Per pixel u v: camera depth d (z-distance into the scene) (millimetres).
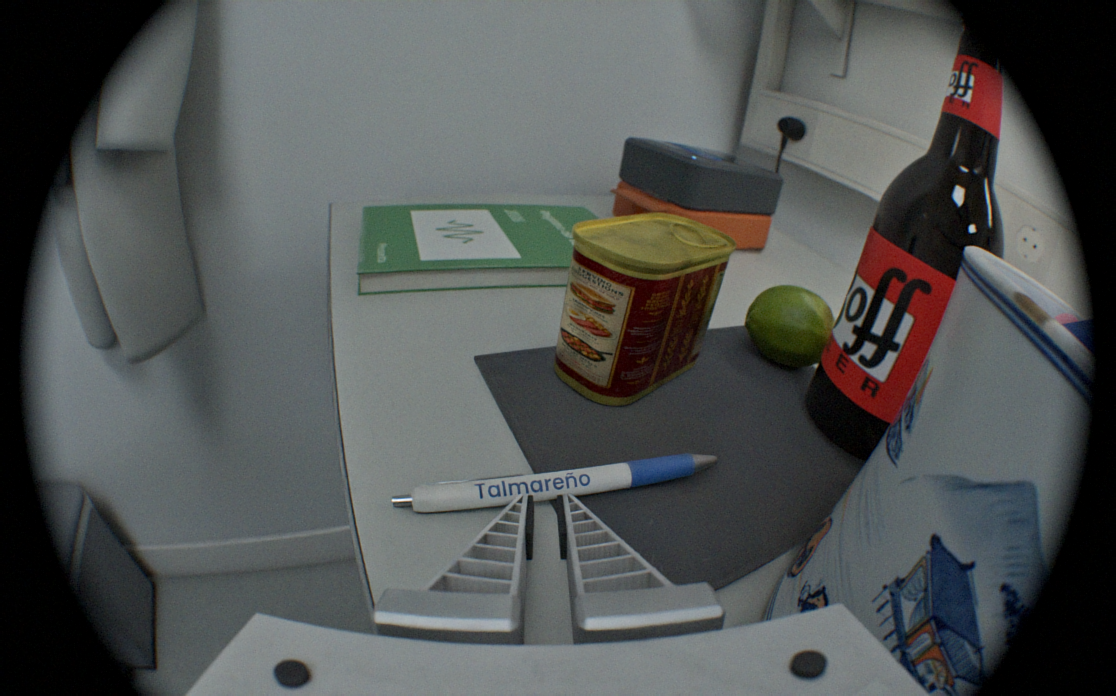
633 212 500
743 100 691
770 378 302
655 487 209
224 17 332
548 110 591
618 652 66
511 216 459
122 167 308
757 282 463
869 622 89
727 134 721
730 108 692
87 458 519
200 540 730
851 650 56
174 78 274
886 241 197
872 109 488
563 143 629
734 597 165
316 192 526
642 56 587
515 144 603
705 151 521
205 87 375
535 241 405
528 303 345
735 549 182
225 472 682
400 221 412
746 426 255
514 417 236
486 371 265
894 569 87
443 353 278
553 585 164
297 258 562
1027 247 300
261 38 376
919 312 186
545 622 150
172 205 392
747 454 235
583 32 536
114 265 334
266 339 602
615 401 250
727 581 168
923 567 77
